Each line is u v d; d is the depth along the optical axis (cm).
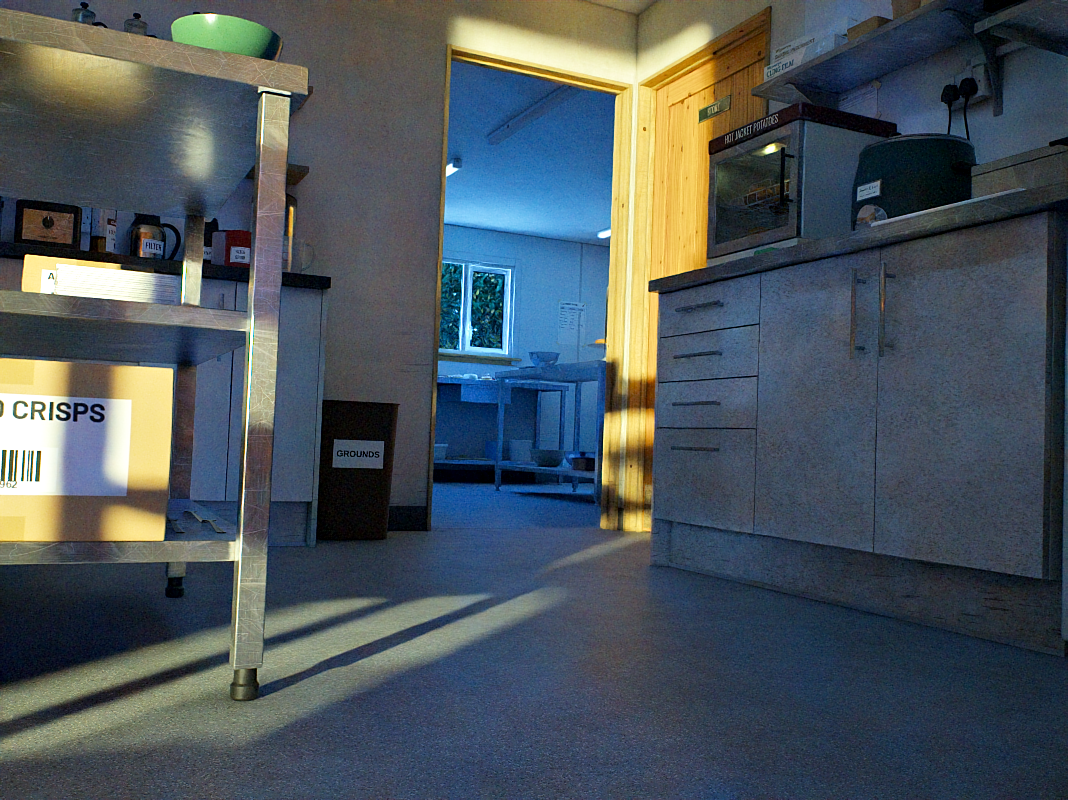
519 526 443.4
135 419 136.5
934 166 256.7
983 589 210.7
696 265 417.5
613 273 453.1
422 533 394.0
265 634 185.5
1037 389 194.3
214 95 144.2
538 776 112.4
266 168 141.6
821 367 249.8
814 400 251.4
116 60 131.9
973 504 206.4
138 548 137.0
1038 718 146.3
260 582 139.9
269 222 141.7
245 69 138.7
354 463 359.0
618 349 447.7
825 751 126.0
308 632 188.9
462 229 922.1
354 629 193.5
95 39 130.5
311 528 330.0
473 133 641.9
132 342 169.7
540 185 765.1
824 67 309.6
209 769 110.5
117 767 110.0
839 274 245.8
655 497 315.2
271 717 131.6
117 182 197.8
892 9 287.9
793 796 109.1
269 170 141.8
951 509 211.3
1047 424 192.9
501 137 628.5
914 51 294.7
